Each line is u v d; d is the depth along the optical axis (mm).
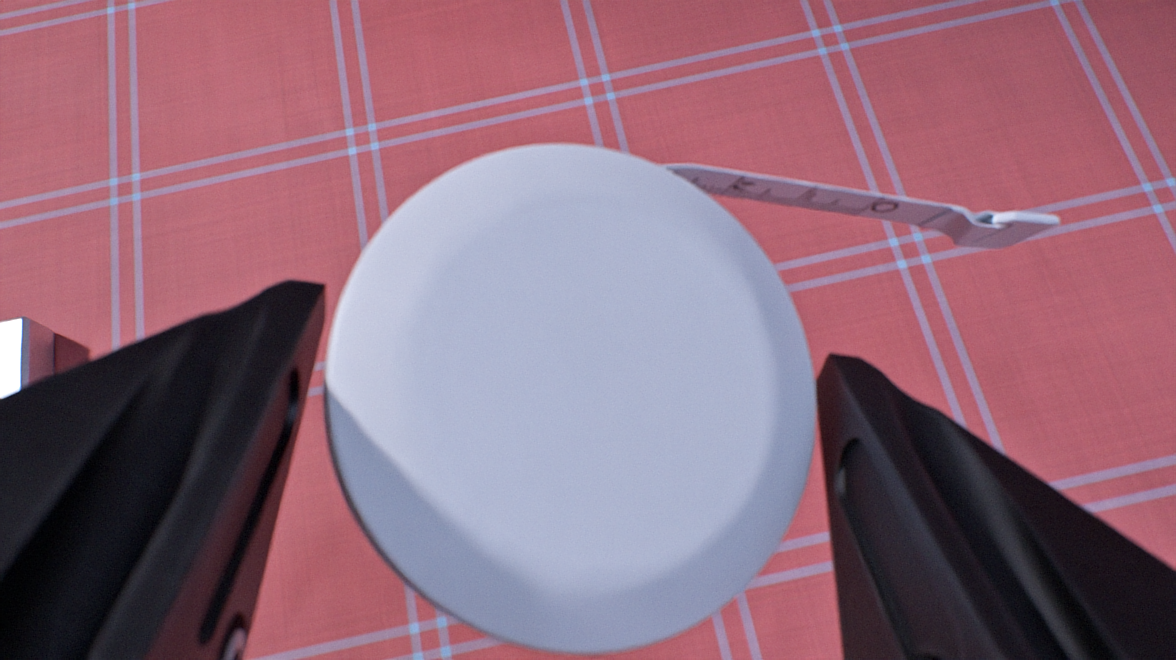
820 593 224
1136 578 74
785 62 281
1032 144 265
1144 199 257
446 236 84
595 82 282
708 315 91
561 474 82
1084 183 260
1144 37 276
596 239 89
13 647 55
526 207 87
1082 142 264
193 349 79
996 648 64
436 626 227
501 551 79
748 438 90
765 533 90
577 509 82
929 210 112
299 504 240
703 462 87
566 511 82
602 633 82
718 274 93
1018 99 271
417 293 82
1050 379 240
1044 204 258
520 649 224
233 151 281
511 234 86
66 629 57
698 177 102
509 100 282
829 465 96
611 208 90
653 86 280
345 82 288
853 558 87
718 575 87
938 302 249
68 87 294
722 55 283
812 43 283
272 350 80
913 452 85
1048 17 281
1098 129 266
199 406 75
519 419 82
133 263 269
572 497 82
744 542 88
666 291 90
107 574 61
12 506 58
